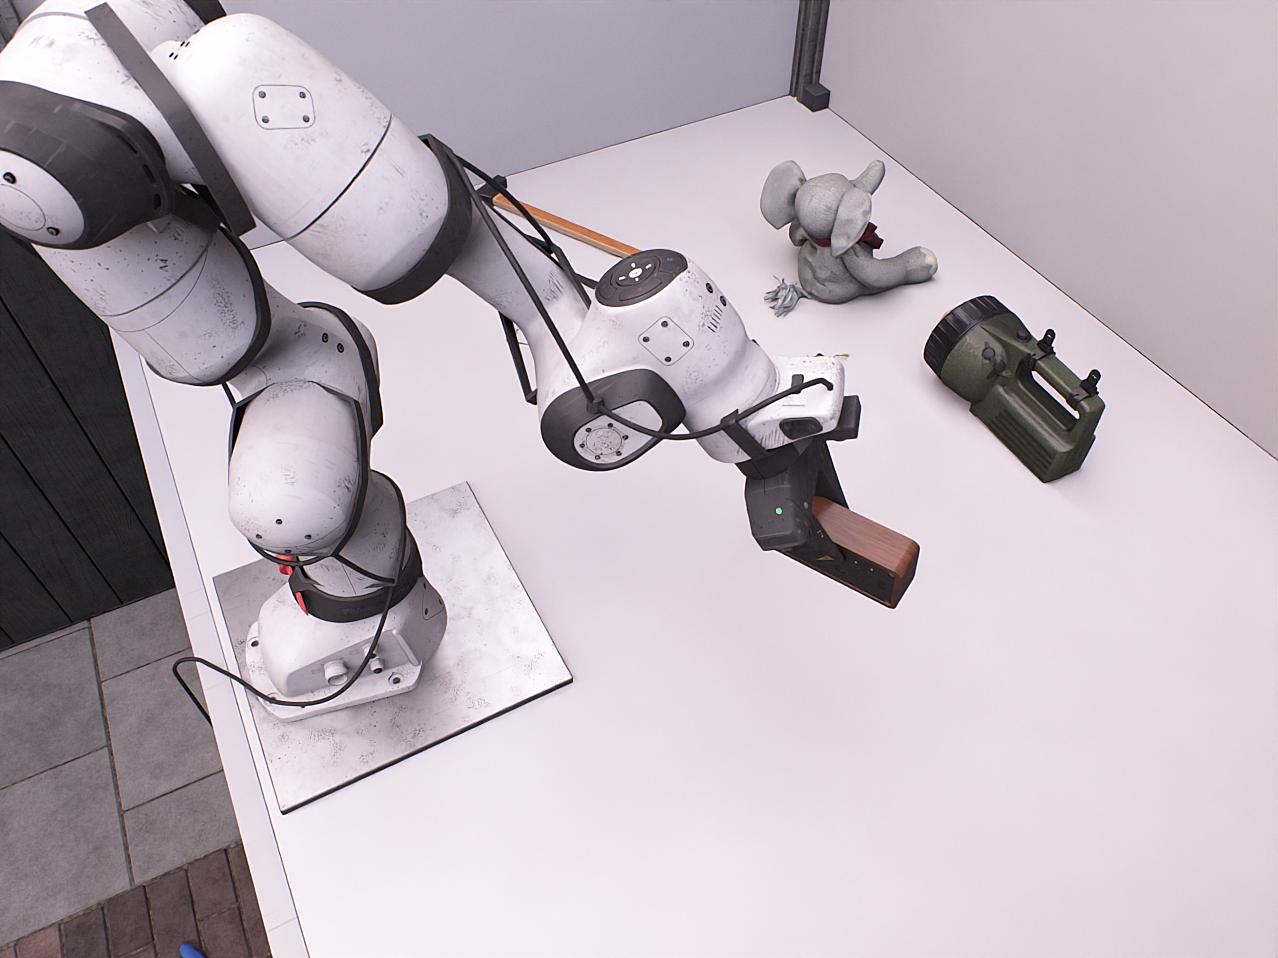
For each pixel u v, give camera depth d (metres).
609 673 1.112
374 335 1.492
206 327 0.744
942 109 1.634
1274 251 1.209
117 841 1.780
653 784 1.027
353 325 0.917
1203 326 1.337
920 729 1.064
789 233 1.555
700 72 1.812
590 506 1.270
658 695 1.094
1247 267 1.248
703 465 1.314
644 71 1.756
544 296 0.815
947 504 1.266
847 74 1.823
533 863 0.975
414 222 0.635
